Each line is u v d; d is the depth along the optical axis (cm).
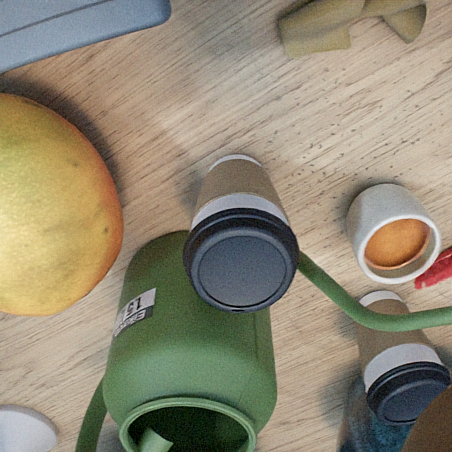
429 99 30.6
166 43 28.7
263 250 24.5
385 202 30.4
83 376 46.5
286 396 48.1
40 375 46.6
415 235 31.5
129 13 15.8
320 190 34.6
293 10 27.3
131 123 31.7
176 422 34.8
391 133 32.0
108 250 28.1
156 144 32.5
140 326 28.9
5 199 23.1
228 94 30.6
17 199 23.3
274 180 34.1
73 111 31.1
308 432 52.1
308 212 35.6
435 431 6.1
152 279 32.4
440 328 42.8
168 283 31.4
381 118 31.4
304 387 47.3
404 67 29.5
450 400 7.4
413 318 21.1
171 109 31.2
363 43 28.7
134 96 30.6
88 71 29.7
